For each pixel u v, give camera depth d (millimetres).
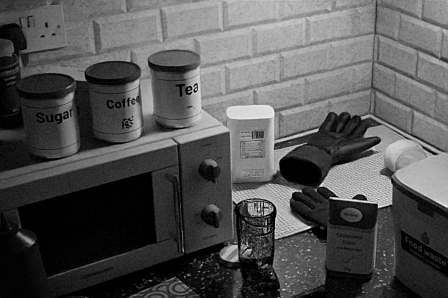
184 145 1459
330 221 1489
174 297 1458
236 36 1866
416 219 1405
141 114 1453
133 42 1724
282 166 1866
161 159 1443
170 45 1779
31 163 1364
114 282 1504
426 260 1425
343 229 1489
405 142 1897
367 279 1526
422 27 1953
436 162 1487
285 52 1970
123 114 1415
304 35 1981
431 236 1388
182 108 1480
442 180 1424
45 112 1334
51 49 1626
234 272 1540
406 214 1423
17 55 1563
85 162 1375
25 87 1339
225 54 1869
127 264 1494
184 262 1567
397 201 1437
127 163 1406
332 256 1520
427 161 1490
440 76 1944
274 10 1897
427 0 1914
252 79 1941
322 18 1989
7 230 1257
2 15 1535
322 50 2029
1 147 1417
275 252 1604
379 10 2069
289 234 1659
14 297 1281
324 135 1981
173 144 1446
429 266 1425
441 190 1391
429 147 2042
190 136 1475
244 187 1836
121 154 1405
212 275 1530
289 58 1980
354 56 2098
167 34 1763
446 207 1339
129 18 1697
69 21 1628
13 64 1452
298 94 2042
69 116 1362
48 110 1334
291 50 1979
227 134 1504
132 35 1716
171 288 1483
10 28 1530
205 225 1562
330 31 2019
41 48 1604
